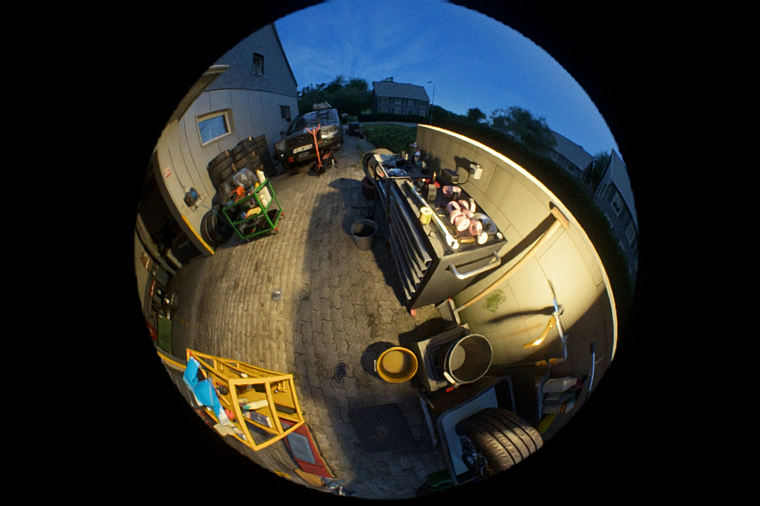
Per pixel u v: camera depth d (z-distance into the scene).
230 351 0.637
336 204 2.216
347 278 1.438
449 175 0.766
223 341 0.669
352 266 1.527
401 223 0.800
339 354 0.965
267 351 0.830
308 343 0.989
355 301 1.292
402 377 0.732
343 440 0.349
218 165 1.091
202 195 1.021
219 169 1.161
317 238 1.762
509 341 0.539
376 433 0.447
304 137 2.331
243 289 1.202
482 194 0.735
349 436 0.398
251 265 1.441
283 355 0.854
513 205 0.521
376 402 0.688
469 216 0.592
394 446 0.330
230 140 1.386
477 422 0.177
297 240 1.738
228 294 1.098
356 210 2.109
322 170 2.921
